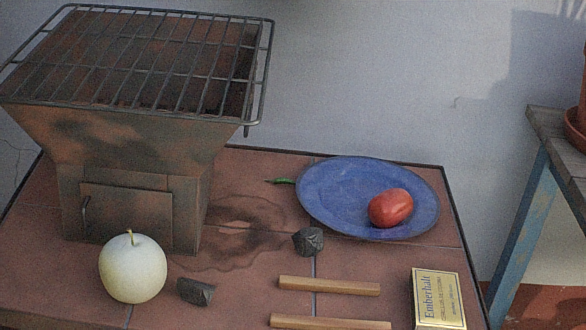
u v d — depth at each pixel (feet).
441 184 3.626
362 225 3.185
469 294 2.855
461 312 2.634
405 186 3.475
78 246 2.781
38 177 3.176
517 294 4.542
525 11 3.404
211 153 2.465
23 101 2.157
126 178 2.618
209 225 3.065
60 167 2.587
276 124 3.777
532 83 3.641
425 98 3.694
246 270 2.816
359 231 3.062
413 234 3.083
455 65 3.583
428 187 3.458
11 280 2.521
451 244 3.161
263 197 3.303
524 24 3.446
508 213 4.142
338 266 2.919
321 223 3.179
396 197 3.132
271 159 3.622
